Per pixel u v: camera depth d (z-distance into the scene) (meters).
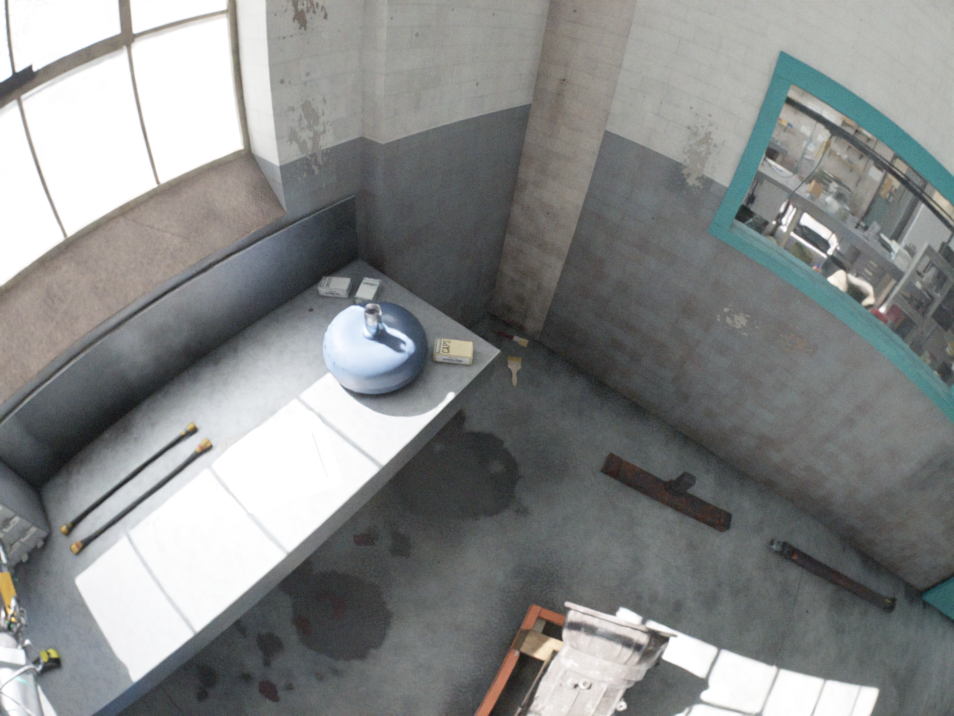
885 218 4.890
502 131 1.575
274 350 1.082
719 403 1.788
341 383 0.995
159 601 0.542
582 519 1.669
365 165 1.198
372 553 1.478
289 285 1.197
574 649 0.860
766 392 1.564
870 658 0.778
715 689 0.997
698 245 1.490
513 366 2.275
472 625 1.298
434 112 1.190
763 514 1.658
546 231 1.981
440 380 1.079
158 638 0.479
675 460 1.915
